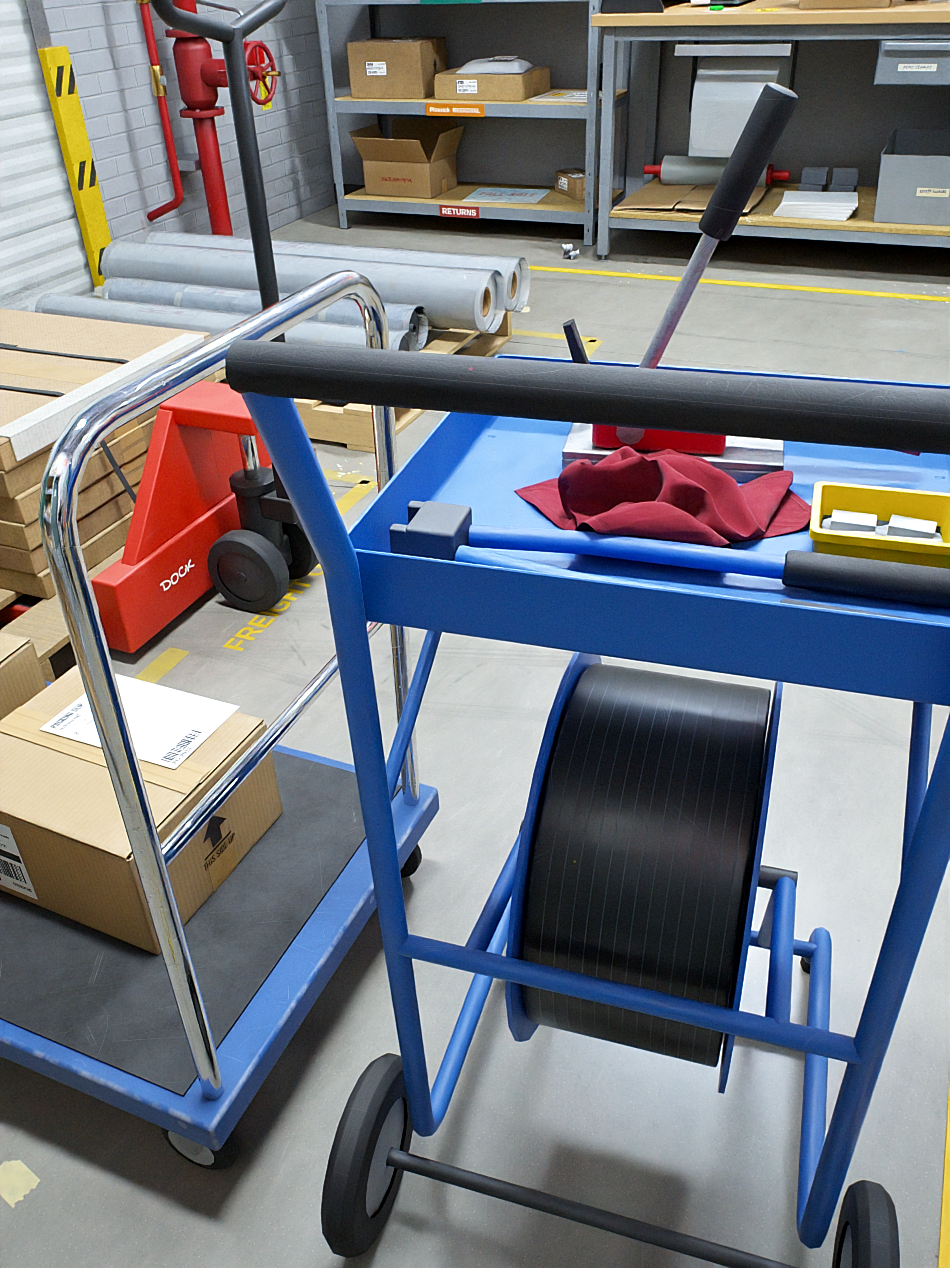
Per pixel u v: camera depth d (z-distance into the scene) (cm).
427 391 51.1
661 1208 116.1
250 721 136.6
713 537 75.9
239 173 476.9
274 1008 120.0
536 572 67.6
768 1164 119.7
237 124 171.5
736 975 90.4
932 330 353.5
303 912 131.2
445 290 312.6
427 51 462.4
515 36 476.1
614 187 493.8
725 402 47.1
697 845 87.5
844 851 159.1
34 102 358.1
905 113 431.9
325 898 133.4
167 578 210.0
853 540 74.3
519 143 500.6
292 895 133.6
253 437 207.7
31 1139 125.5
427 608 71.8
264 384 53.8
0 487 195.4
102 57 390.5
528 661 203.2
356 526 74.2
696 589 75.7
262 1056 115.4
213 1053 107.5
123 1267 113.1
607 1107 126.1
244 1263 112.9
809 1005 124.9
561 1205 106.1
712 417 47.5
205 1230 115.9
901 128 435.2
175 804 124.0
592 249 457.9
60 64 357.0
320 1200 118.2
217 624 218.3
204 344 83.6
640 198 442.1
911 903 70.3
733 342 351.1
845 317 368.3
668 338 87.2
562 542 77.3
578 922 89.7
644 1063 130.8
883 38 360.7
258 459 211.1
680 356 341.8
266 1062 116.5
